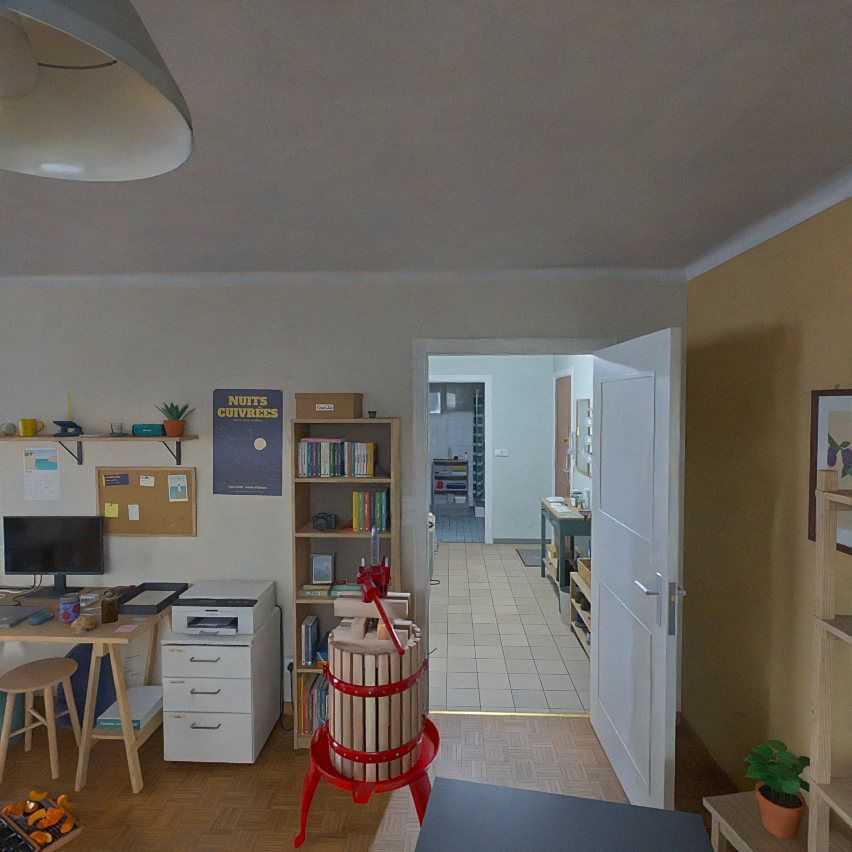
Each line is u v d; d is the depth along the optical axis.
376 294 2.978
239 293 3.013
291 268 2.877
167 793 2.457
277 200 1.915
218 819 2.303
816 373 1.874
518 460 6.781
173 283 3.024
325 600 2.738
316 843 2.177
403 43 1.081
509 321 2.950
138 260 2.712
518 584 5.286
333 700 2.147
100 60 0.619
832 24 1.028
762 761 1.713
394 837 2.206
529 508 6.796
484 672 3.558
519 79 1.202
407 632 2.201
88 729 2.471
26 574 2.938
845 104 1.304
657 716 2.091
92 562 2.931
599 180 1.747
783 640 2.060
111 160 0.677
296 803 2.395
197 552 3.077
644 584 2.218
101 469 3.066
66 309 3.061
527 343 2.939
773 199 1.912
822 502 1.336
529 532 6.807
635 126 1.406
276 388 3.022
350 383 3.002
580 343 2.925
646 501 2.197
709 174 1.702
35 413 3.092
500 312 2.950
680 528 2.947
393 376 2.990
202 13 0.997
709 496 2.651
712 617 2.621
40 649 3.141
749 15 1.004
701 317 2.737
